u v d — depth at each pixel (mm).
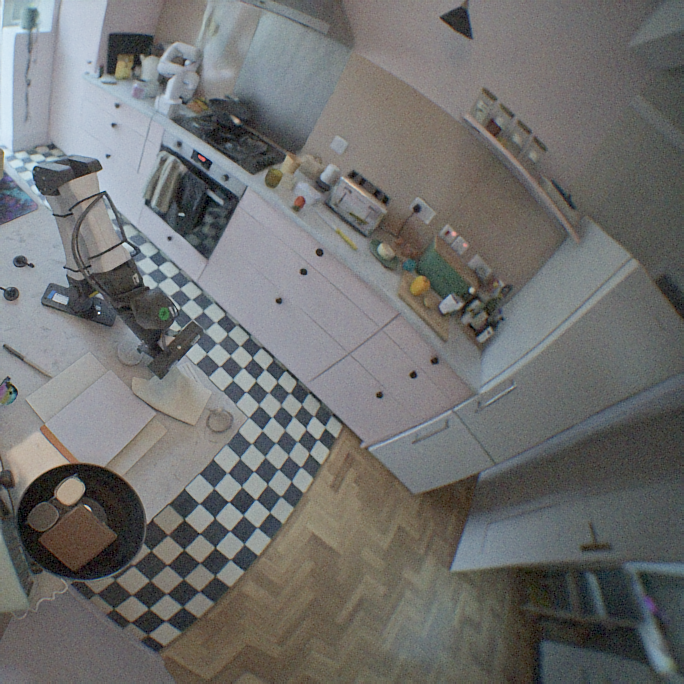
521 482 884
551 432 561
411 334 1171
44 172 579
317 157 1782
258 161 1612
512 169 920
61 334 768
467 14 661
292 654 651
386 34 1160
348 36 1223
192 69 1794
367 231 1417
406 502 1304
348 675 483
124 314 620
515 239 1006
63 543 416
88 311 813
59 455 577
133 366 756
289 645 697
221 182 1659
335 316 1458
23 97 2464
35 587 333
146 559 1038
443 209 1317
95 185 587
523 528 600
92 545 420
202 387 754
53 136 2868
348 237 1371
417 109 1228
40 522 427
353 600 859
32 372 685
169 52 1674
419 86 1167
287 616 837
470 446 975
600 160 448
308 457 1501
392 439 1384
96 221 585
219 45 1897
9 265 866
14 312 774
